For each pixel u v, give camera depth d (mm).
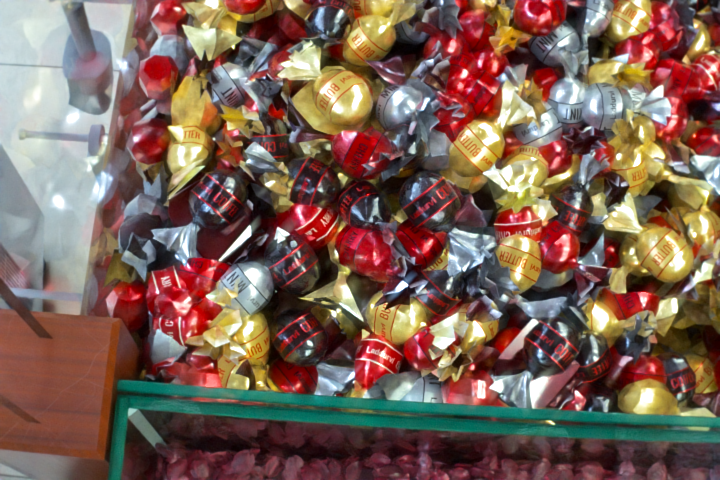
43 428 396
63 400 400
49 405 399
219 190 465
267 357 480
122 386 417
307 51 486
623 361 492
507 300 487
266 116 485
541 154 495
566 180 502
